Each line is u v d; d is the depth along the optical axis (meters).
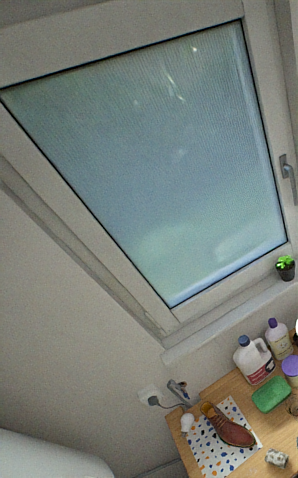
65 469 0.704
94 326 0.826
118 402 1.058
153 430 1.285
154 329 1.030
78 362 0.864
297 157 0.951
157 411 1.222
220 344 1.204
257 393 1.162
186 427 1.175
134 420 1.169
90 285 0.752
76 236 0.719
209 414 1.197
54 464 0.684
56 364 0.827
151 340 0.978
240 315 1.091
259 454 1.088
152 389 1.081
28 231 0.611
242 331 1.239
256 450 1.098
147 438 1.294
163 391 1.169
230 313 1.108
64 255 0.677
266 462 1.064
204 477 1.068
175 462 1.459
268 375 1.296
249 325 1.243
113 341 0.893
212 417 1.077
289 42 0.706
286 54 0.735
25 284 0.665
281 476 1.025
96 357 0.891
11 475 0.568
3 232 0.588
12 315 0.687
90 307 0.787
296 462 1.046
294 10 0.657
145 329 0.949
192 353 1.136
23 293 0.673
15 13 0.478
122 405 1.079
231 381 1.321
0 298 0.653
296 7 0.655
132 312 0.934
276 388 1.166
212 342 1.167
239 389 1.286
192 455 1.131
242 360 1.116
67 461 0.733
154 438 1.325
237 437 1.088
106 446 1.163
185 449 1.152
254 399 1.147
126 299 0.898
